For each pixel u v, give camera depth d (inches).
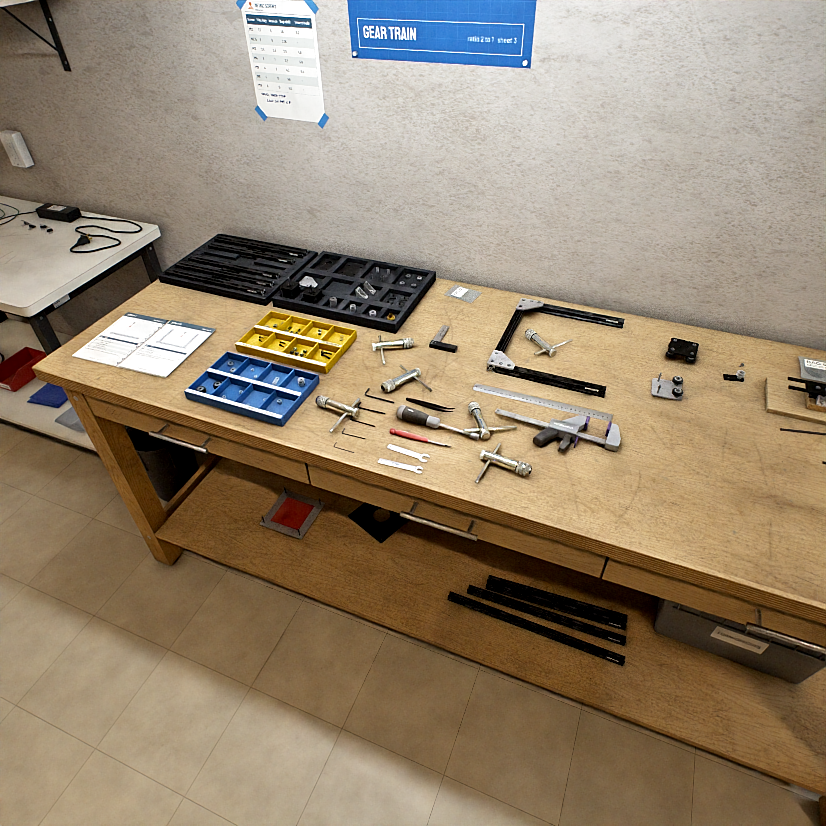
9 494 92.06
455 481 46.50
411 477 46.90
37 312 68.63
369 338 61.25
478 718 66.11
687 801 59.79
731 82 48.30
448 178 62.81
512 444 49.39
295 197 71.86
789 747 56.14
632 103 51.94
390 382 54.32
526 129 56.70
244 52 62.84
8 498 91.46
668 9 46.95
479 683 68.97
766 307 58.41
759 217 53.68
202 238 82.11
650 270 60.58
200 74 66.46
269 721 66.34
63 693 69.12
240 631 74.39
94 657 72.28
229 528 76.60
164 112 71.51
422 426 51.24
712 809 59.24
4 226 83.54
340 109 62.67
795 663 57.88
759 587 39.08
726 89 48.72
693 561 40.66
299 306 64.60
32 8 69.57
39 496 91.63
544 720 65.80
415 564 71.99
